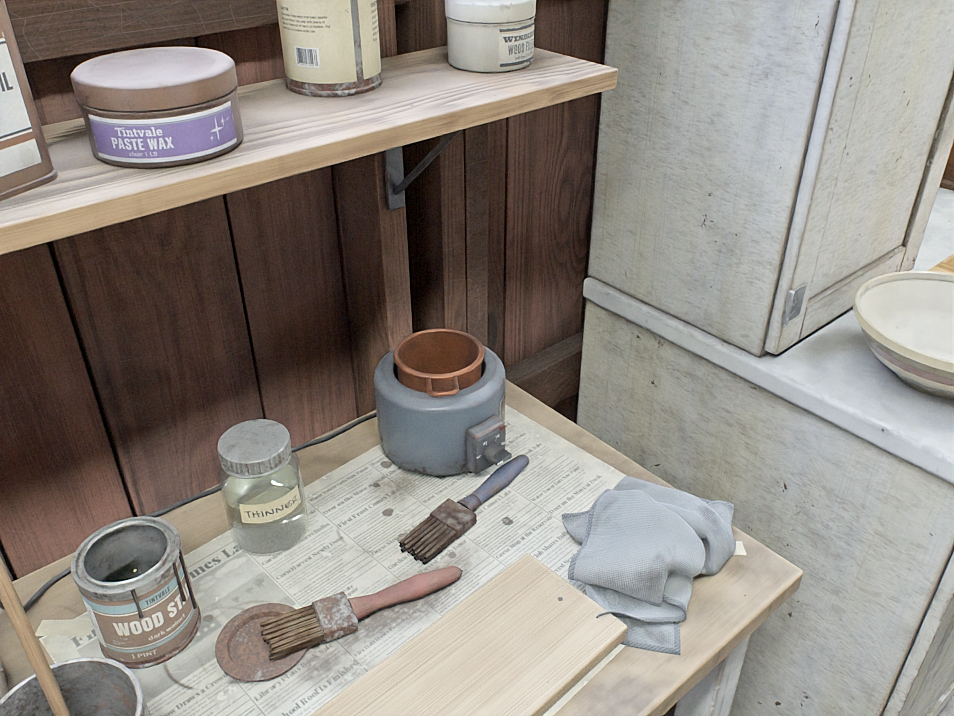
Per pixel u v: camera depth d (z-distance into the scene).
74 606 0.791
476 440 0.888
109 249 0.857
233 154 0.615
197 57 0.621
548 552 0.846
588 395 1.356
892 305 1.079
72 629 0.768
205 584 0.813
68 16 0.704
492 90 0.754
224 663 0.728
